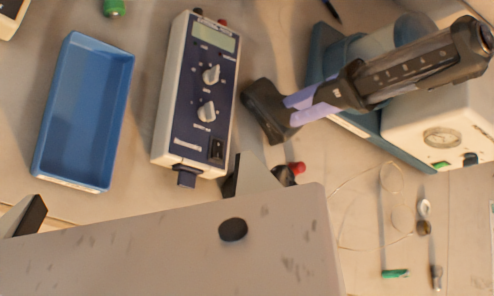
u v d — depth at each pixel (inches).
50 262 4.62
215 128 27.03
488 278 42.80
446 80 22.44
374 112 35.83
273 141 30.80
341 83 25.69
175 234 4.55
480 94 31.84
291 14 34.70
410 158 37.51
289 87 33.14
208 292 3.88
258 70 31.87
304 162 32.55
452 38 21.15
